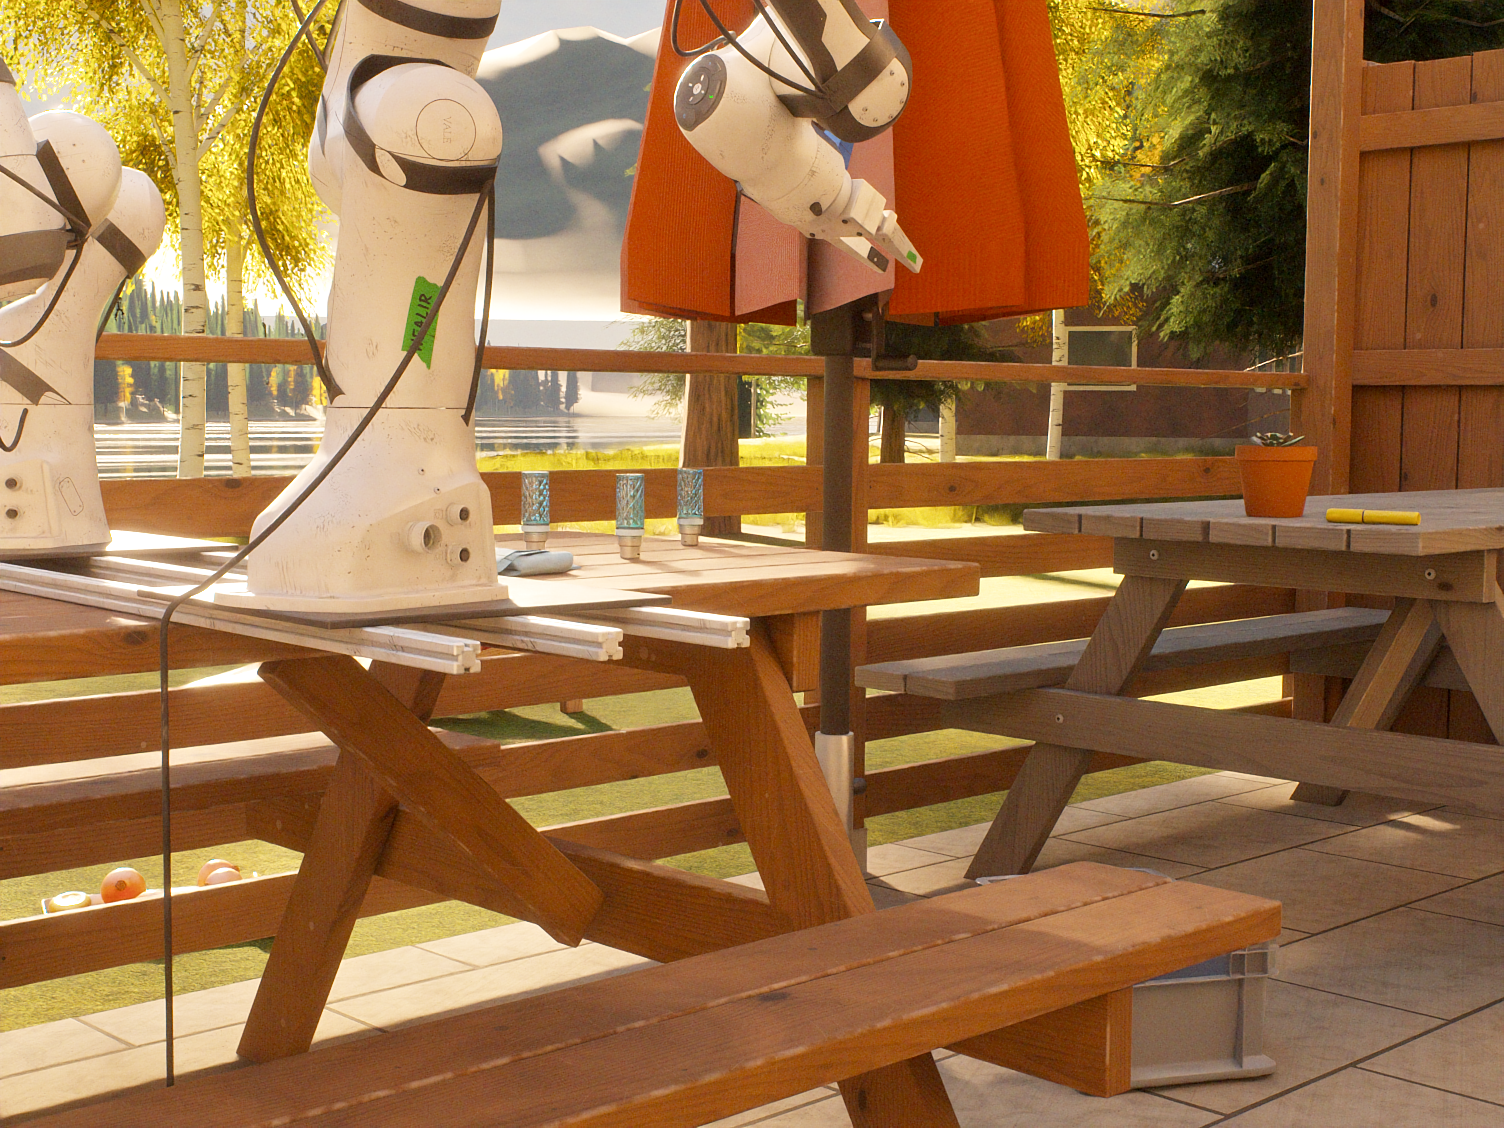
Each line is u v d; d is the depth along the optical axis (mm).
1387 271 5114
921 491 4105
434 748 2097
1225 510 3489
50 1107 2635
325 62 1565
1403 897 3841
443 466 1487
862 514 3948
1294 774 3383
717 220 2900
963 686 3614
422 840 2569
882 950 1793
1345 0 4894
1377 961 3391
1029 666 3790
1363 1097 2716
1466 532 3038
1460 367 4944
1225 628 4486
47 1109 2627
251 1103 1387
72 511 2014
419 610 1407
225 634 1596
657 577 2015
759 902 2127
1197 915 1928
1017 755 4379
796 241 2738
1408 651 3530
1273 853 4218
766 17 1722
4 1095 2679
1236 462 4905
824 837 2005
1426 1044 2948
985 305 2844
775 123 1852
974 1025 1663
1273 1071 2785
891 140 2640
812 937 1835
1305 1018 3068
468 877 2501
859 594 2108
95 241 2012
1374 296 5143
